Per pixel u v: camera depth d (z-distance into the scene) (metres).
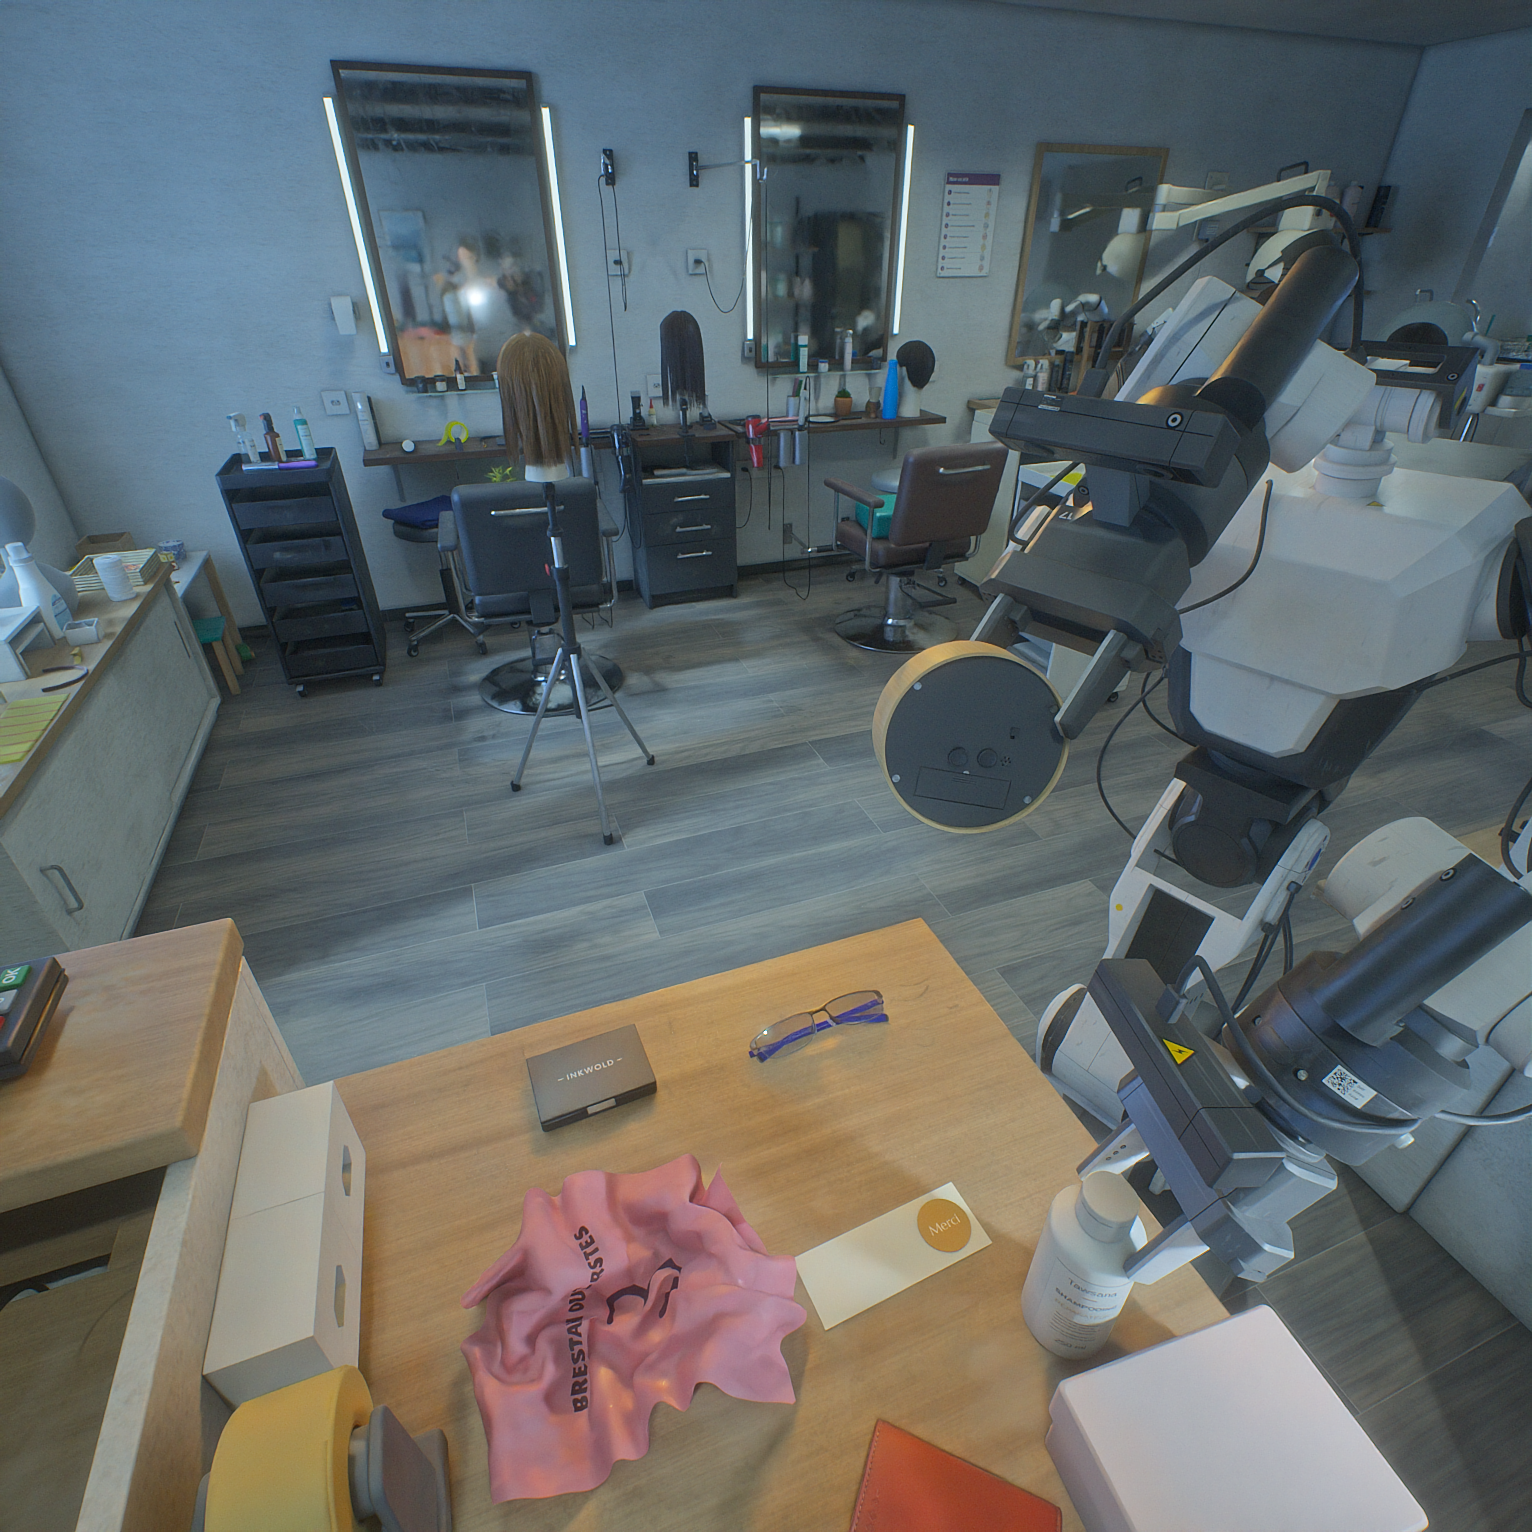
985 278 4.148
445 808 2.649
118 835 2.135
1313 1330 1.374
